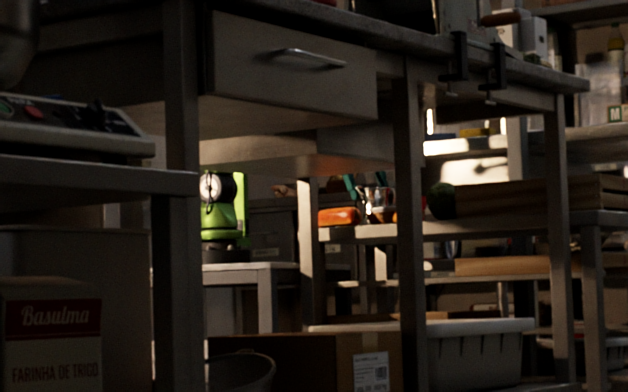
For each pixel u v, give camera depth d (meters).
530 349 3.925
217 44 2.212
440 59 2.840
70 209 5.261
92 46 2.340
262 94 2.304
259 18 2.375
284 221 6.762
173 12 2.195
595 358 3.354
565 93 3.376
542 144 4.014
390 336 2.677
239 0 2.230
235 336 2.680
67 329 2.067
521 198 3.523
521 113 3.398
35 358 2.016
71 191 1.942
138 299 2.685
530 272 3.501
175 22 2.192
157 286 2.075
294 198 6.723
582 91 3.352
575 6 6.097
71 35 2.316
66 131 1.901
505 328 3.108
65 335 2.062
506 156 4.192
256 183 7.169
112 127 2.004
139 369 2.673
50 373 2.033
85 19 2.301
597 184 3.419
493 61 2.946
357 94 2.547
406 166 2.751
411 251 2.736
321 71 2.454
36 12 2.029
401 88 2.765
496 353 3.119
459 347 2.986
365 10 2.987
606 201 3.442
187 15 2.199
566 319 3.305
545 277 3.473
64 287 2.085
